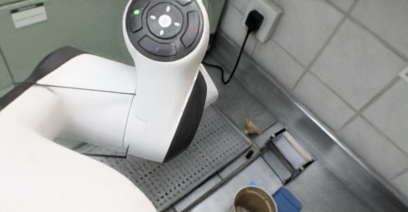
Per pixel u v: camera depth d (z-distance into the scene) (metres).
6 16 0.445
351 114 0.688
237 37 0.853
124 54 0.681
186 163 0.674
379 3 0.547
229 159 0.684
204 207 0.665
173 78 0.270
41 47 0.524
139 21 0.252
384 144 0.659
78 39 0.564
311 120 0.756
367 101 0.646
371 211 0.741
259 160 0.761
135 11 0.253
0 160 0.132
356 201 0.748
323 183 0.759
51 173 0.122
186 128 0.305
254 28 0.725
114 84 0.296
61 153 0.145
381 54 0.583
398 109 0.604
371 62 0.604
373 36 0.581
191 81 0.298
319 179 0.764
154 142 0.300
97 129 0.300
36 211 0.097
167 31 0.254
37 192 0.107
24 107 0.212
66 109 0.287
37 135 0.169
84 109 0.292
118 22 0.598
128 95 0.294
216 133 0.736
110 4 0.553
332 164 0.767
